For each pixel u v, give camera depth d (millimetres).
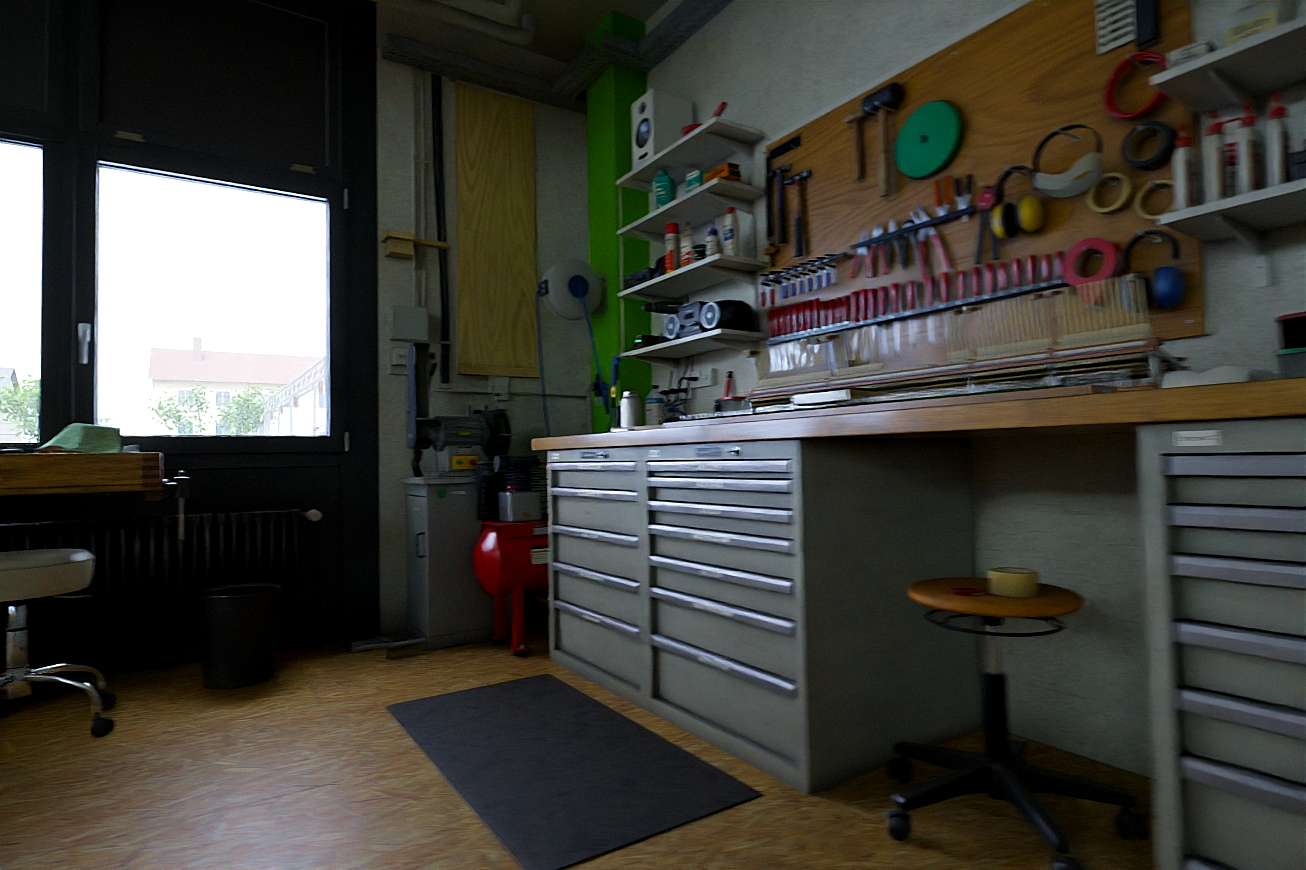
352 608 3311
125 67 2953
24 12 2782
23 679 2170
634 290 3257
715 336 2810
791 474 1753
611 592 2529
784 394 2365
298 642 3193
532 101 3921
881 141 2356
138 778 1869
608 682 2498
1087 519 1884
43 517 2739
